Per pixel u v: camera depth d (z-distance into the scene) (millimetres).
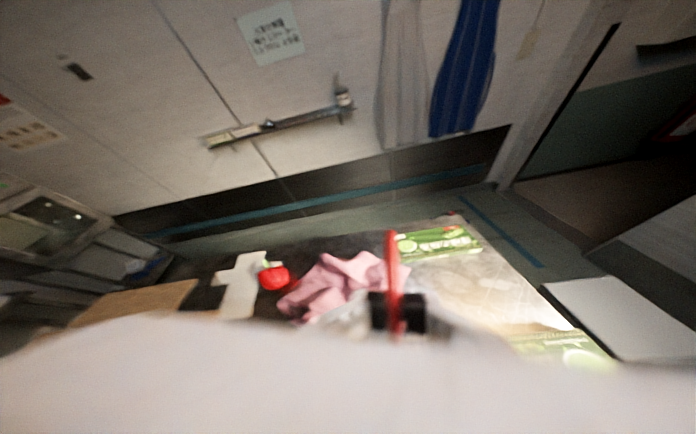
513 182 1686
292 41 890
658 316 613
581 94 1181
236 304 587
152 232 2004
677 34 883
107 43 855
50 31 814
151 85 991
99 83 969
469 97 1127
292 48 910
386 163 1504
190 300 643
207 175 1477
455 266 517
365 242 655
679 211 768
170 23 819
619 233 1230
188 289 477
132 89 999
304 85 1039
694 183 1369
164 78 972
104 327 61
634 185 1472
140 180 1471
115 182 1470
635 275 960
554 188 1634
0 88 958
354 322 76
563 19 897
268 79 1006
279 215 1940
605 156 1606
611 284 705
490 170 1644
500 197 1700
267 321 524
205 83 1001
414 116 1194
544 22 901
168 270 2018
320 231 1920
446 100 1122
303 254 681
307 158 1416
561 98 1126
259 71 976
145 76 960
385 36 879
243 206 1793
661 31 914
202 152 1318
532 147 1397
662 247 843
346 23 857
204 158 1356
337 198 1769
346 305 79
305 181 1596
